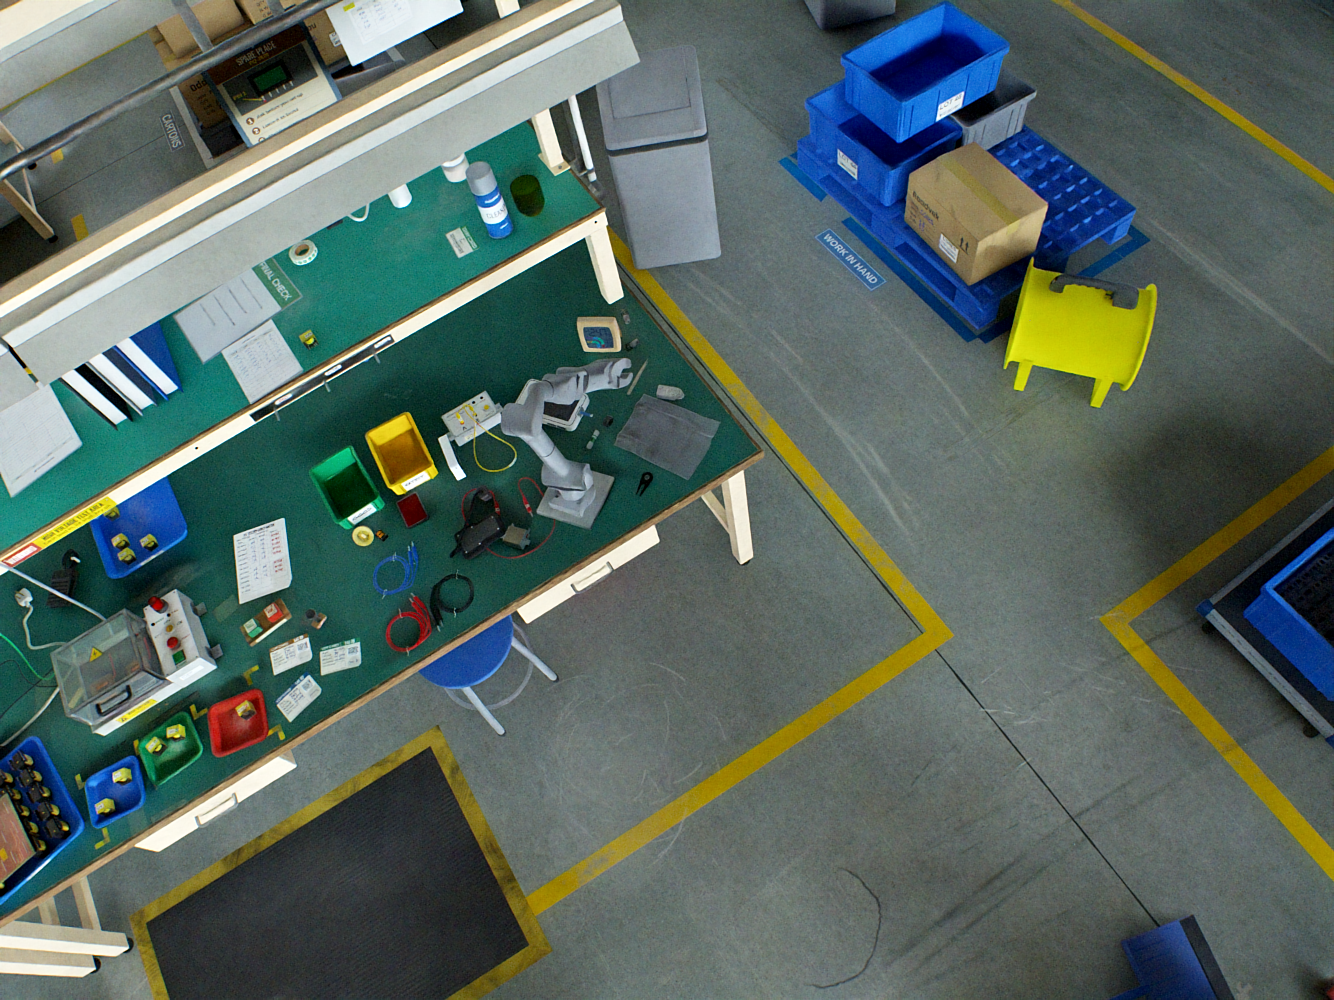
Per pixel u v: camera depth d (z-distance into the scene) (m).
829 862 2.603
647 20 4.478
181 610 2.302
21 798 2.190
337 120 1.537
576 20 1.609
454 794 2.826
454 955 2.608
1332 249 3.346
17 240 4.372
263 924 2.711
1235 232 3.437
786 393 3.353
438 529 2.404
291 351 2.289
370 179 1.586
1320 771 2.529
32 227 4.401
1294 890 2.400
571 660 2.986
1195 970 2.345
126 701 2.157
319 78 1.959
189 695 2.275
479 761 2.870
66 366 1.508
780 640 2.927
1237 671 2.691
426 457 2.513
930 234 3.353
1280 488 2.938
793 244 3.676
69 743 2.255
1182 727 2.641
